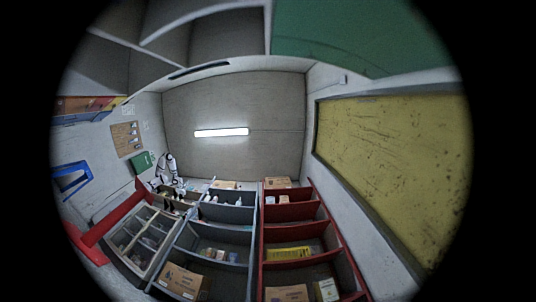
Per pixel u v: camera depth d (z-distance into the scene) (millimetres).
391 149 408
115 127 779
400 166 330
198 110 1978
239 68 1560
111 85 262
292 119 2025
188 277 358
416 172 216
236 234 933
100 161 526
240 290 491
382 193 447
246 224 1366
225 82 1798
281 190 1575
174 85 1655
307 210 1316
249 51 430
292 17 167
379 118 495
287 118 2022
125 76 356
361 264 335
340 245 665
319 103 1508
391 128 398
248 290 350
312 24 180
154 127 1751
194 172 2485
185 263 643
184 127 2097
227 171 2431
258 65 1481
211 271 644
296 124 2054
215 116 2026
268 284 564
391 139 405
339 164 1083
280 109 1969
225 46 414
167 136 2170
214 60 443
